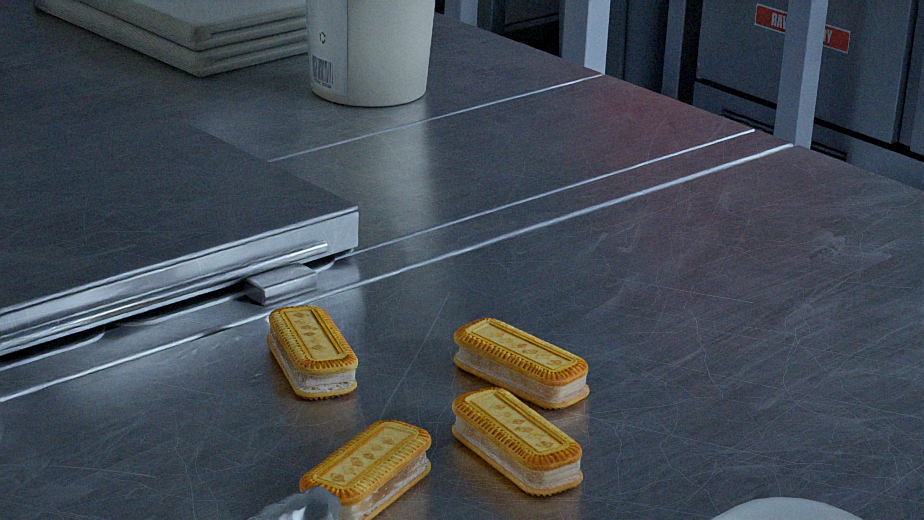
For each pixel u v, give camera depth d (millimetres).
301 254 1136
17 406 987
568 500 925
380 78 1419
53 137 1344
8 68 1475
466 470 947
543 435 941
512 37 3904
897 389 1047
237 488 922
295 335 1029
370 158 1333
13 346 1018
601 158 1353
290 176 1204
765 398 1031
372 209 1249
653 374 1051
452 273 1162
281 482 929
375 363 1049
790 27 3111
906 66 3112
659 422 1001
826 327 1116
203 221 1132
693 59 3511
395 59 1416
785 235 1239
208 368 1035
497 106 1444
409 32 1413
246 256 1118
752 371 1060
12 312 1020
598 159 1351
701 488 941
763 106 3340
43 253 1080
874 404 1030
